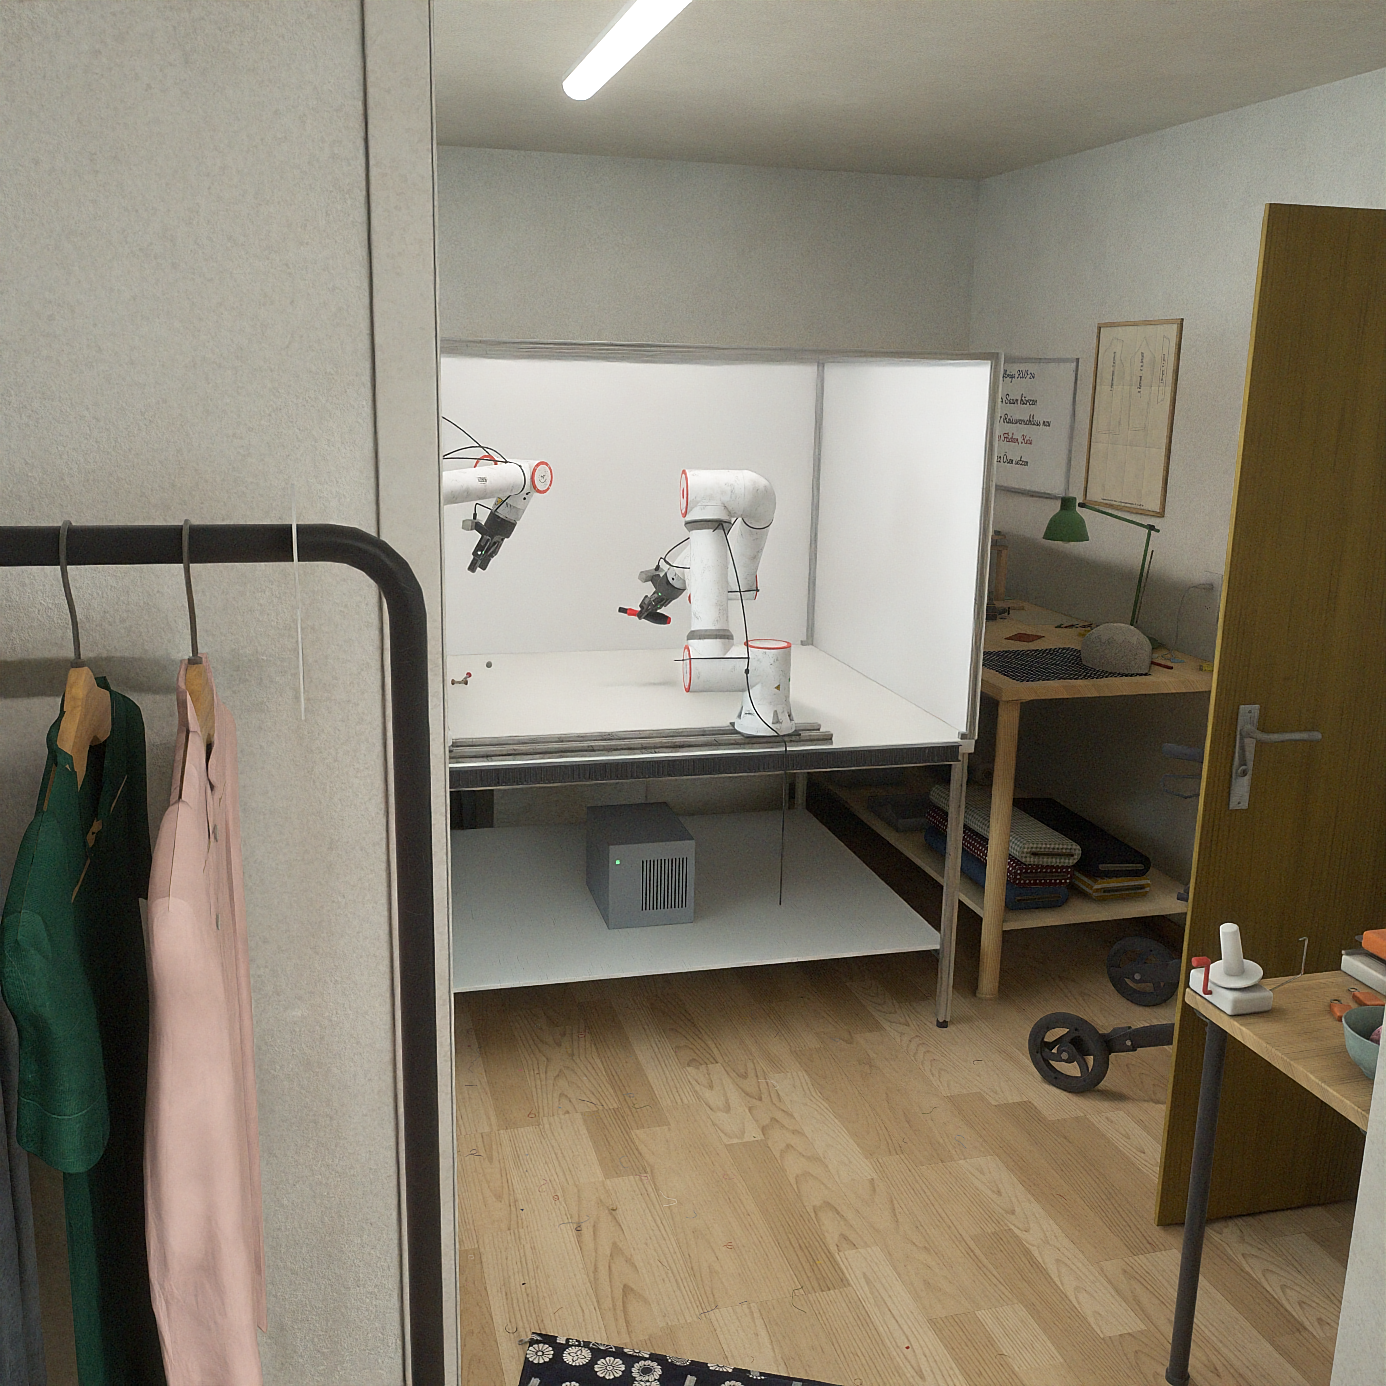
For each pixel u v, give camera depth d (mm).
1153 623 4218
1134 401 4254
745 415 4363
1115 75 3377
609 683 3951
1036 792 4952
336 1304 1287
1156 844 4250
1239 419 3790
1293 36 2966
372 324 1102
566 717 3550
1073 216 4561
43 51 998
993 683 3589
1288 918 2661
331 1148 1250
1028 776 5003
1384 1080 1742
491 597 4289
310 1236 1264
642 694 3823
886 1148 3031
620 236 4865
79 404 1057
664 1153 2993
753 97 3735
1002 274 5039
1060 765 4783
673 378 4278
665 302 4960
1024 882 3808
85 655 1099
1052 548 4776
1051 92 3589
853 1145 3040
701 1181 2892
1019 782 5070
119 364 1058
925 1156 3003
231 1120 725
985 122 4023
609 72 3199
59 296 1037
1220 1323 2487
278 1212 1250
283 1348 1282
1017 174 4905
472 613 4285
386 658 1153
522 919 3680
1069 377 4611
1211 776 2545
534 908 3757
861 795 4859
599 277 4877
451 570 4238
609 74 3225
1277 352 2381
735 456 4385
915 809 4694
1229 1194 2782
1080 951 4106
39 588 1078
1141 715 4300
